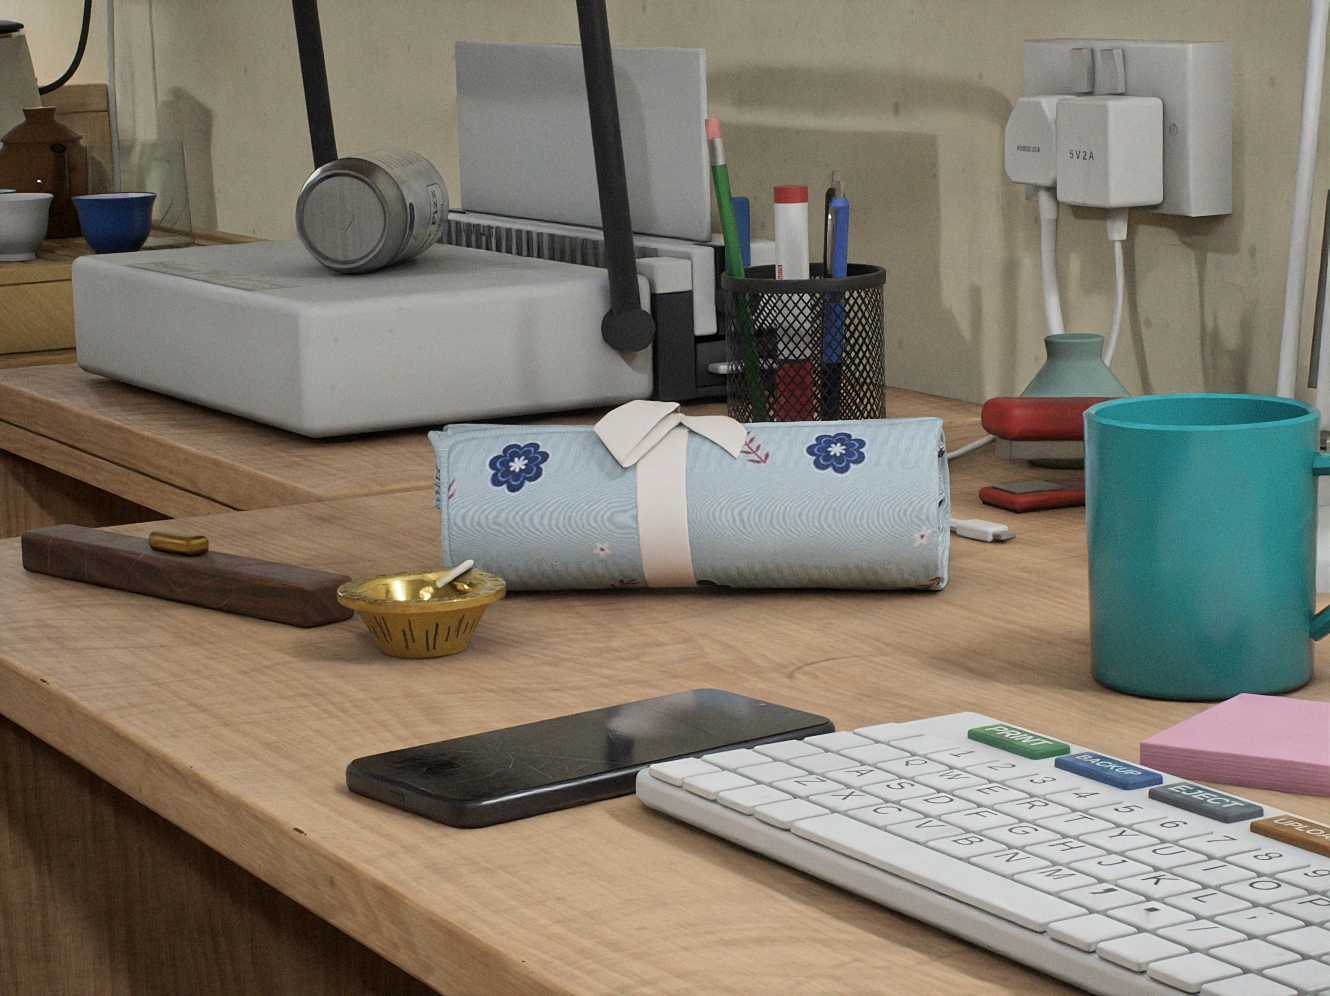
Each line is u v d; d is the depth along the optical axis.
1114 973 0.810
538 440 1.337
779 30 2.043
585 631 1.279
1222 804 0.938
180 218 3.027
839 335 1.616
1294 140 1.619
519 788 1.011
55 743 1.215
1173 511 1.120
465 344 1.792
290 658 1.247
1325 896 0.851
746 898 0.920
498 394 1.806
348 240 1.870
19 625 1.324
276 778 1.069
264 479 1.682
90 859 1.540
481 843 0.985
